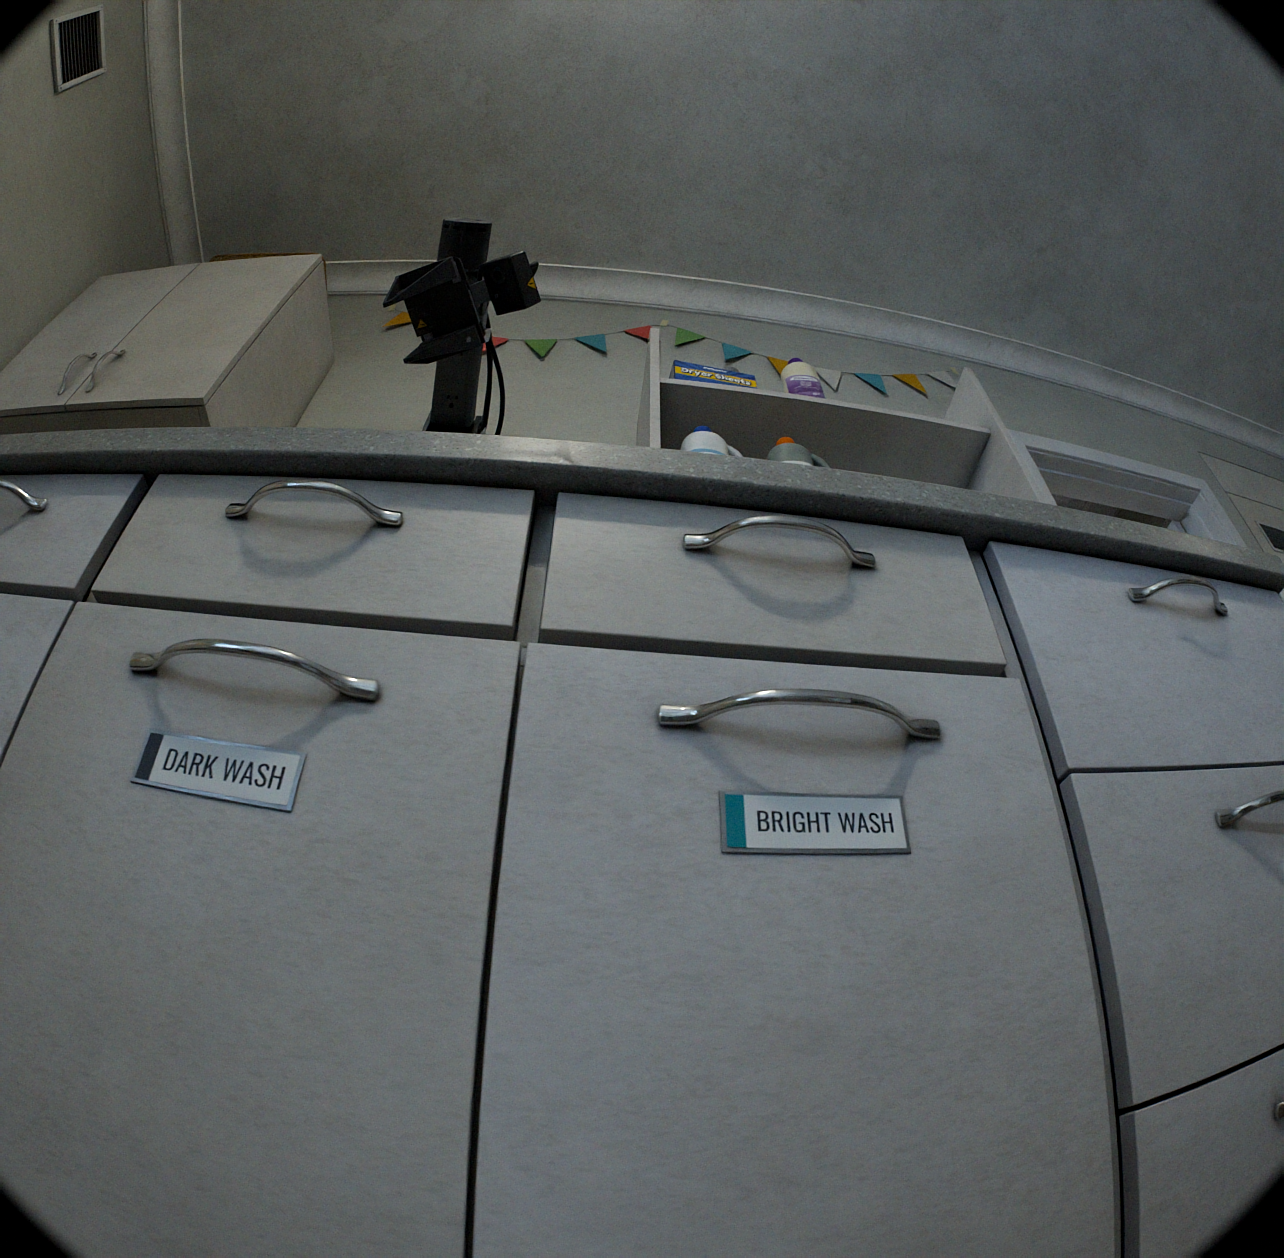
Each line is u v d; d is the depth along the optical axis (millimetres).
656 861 415
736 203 1954
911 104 1656
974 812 452
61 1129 247
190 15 1340
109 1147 251
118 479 573
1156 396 2290
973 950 390
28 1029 279
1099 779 476
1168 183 1667
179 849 377
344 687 456
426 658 488
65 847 359
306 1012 332
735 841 426
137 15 1219
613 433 1710
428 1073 322
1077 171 1720
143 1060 291
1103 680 539
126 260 1675
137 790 395
